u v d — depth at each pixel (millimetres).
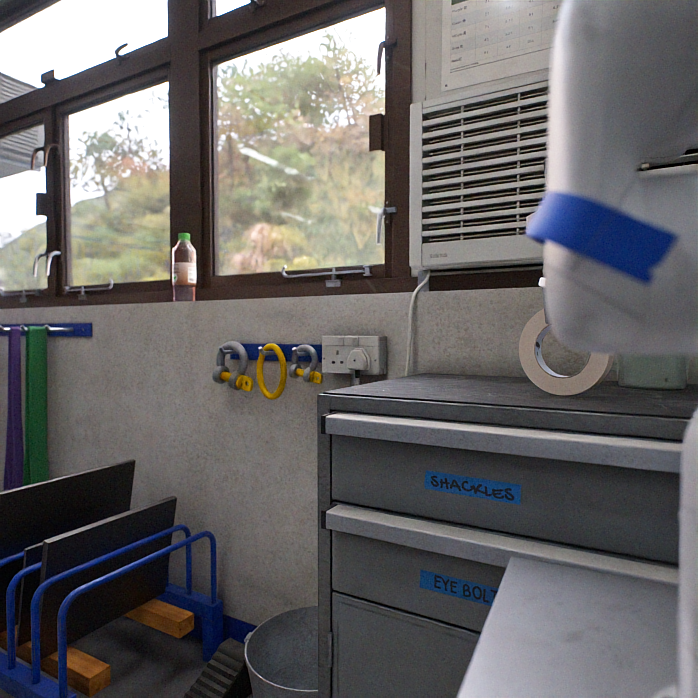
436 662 691
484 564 655
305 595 1316
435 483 684
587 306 255
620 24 227
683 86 232
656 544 561
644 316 247
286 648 1161
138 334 1600
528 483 626
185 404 1508
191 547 1450
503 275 1147
